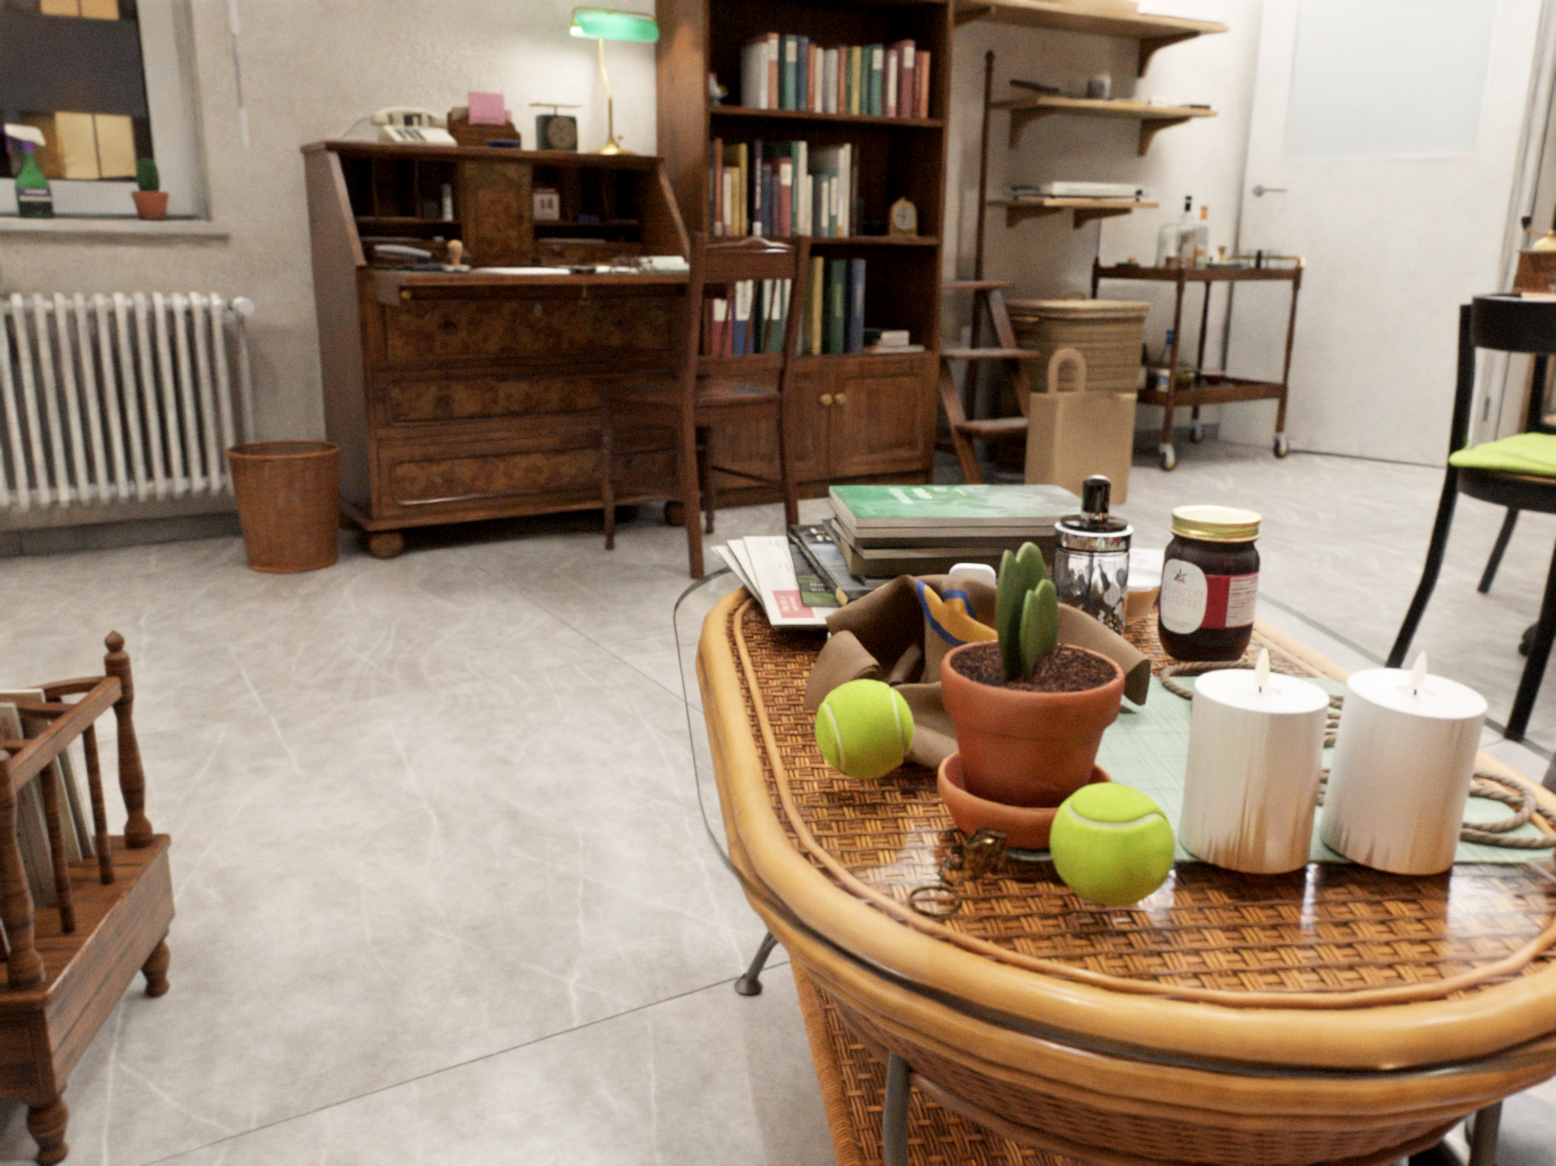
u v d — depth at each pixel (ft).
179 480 11.727
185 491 11.826
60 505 11.375
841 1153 3.492
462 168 12.132
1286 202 17.702
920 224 14.795
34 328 11.304
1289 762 2.435
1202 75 17.463
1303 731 2.425
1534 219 15.910
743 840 2.801
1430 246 16.544
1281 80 17.470
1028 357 15.364
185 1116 4.356
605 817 6.593
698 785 6.987
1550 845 2.626
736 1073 4.602
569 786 6.956
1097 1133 2.361
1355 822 2.533
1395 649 8.951
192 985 5.103
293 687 8.407
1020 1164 3.462
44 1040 3.971
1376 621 10.139
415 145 11.587
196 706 8.057
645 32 12.500
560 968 5.242
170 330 11.842
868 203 15.124
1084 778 2.598
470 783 6.980
